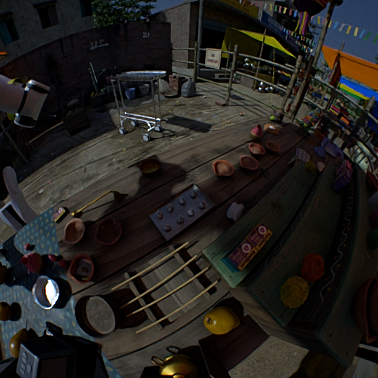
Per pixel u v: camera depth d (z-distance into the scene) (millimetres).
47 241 302
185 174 480
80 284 254
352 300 67
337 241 179
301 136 741
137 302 251
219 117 2500
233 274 235
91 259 271
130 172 478
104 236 328
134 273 285
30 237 295
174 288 271
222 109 2772
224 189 448
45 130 2434
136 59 2920
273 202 335
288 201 338
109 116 2509
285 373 342
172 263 305
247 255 219
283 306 137
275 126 720
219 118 2472
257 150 568
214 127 2237
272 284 160
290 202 337
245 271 238
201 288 257
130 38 2315
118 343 180
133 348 178
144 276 283
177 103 2868
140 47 2680
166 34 2678
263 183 471
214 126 2263
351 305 63
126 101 3016
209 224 376
